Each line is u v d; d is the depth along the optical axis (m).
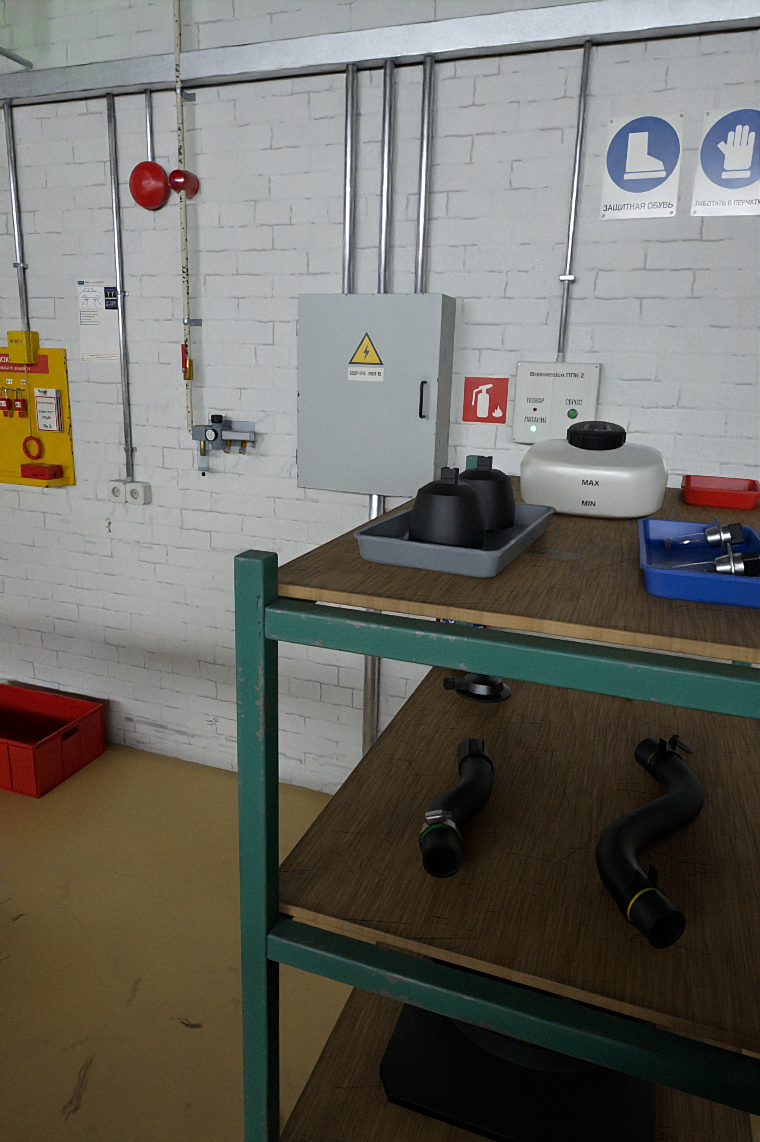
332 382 2.323
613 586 0.705
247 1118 0.808
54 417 2.858
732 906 0.781
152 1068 1.738
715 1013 0.649
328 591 0.665
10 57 2.524
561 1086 0.967
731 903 0.785
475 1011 0.675
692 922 0.756
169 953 2.076
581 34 1.975
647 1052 0.626
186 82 2.392
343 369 2.301
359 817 0.914
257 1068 0.786
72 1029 1.832
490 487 0.862
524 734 1.135
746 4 1.841
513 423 2.252
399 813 0.925
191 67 2.354
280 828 2.648
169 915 2.217
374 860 0.836
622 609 0.637
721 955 0.714
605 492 0.995
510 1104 0.945
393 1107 0.955
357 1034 1.057
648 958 0.708
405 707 1.212
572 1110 0.938
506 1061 0.998
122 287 2.680
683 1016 0.645
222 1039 1.818
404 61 2.173
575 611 0.628
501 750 1.085
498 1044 1.003
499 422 2.331
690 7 1.881
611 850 0.801
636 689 0.559
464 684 1.228
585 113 2.047
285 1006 1.916
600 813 0.938
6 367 2.925
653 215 2.061
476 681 1.223
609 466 0.988
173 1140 1.579
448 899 0.778
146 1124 1.611
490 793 0.933
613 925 0.749
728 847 0.878
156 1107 1.648
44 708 3.164
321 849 0.852
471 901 0.776
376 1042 1.045
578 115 2.048
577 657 0.569
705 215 2.019
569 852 0.860
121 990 1.949
